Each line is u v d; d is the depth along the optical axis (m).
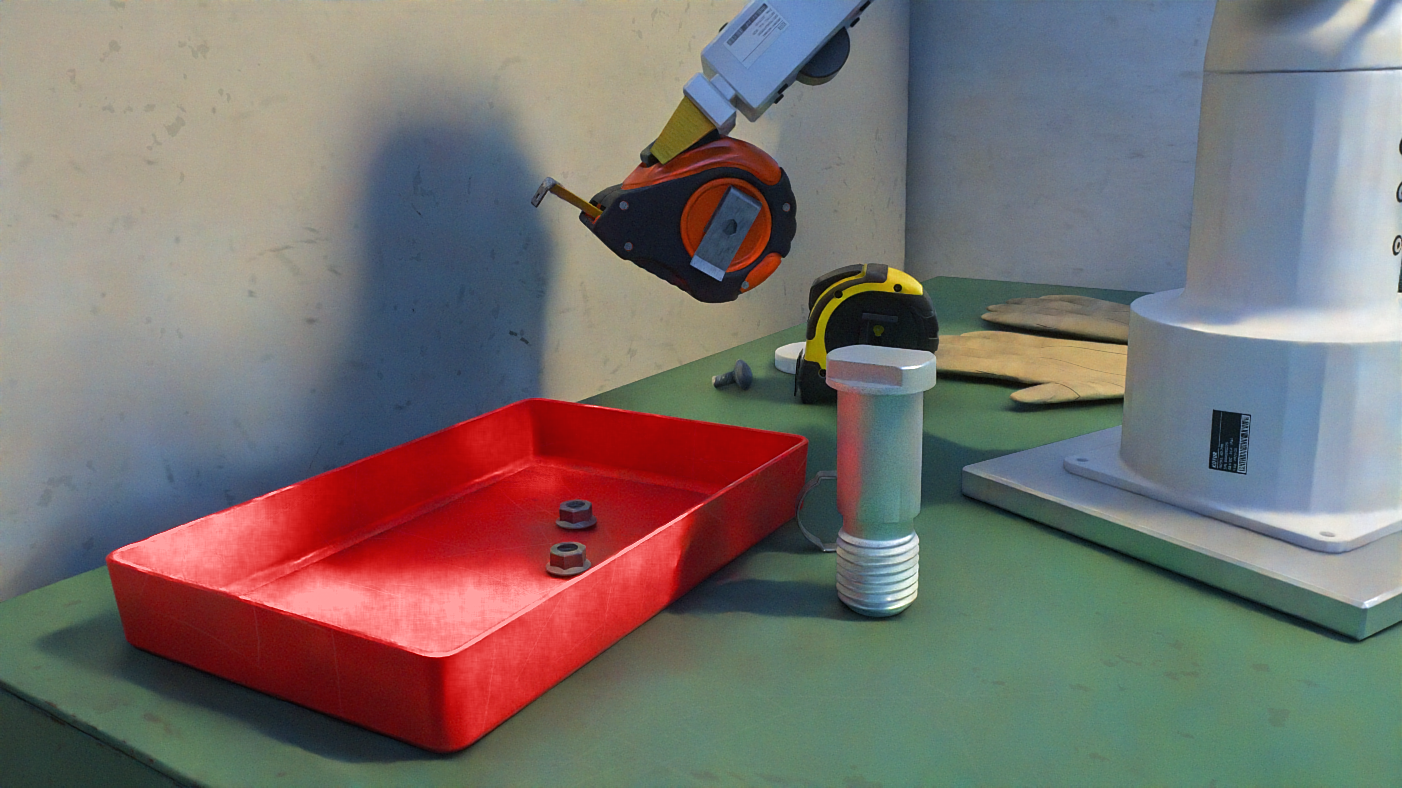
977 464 0.555
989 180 1.262
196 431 0.628
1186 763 0.338
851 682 0.387
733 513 0.475
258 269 0.647
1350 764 0.336
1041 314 0.899
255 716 0.375
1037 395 0.686
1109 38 1.162
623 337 0.918
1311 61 0.448
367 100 0.692
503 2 0.771
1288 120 0.456
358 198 0.696
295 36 0.647
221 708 0.380
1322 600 0.414
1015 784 0.330
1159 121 1.153
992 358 0.777
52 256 0.556
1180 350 0.483
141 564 0.427
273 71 0.639
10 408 0.549
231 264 0.633
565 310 0.858
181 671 0.405
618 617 0.412
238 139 0.627
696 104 0.555
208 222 0.619
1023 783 0.330
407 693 0.346
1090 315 0.913
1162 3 1.128
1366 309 0.469
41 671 0.407
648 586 0.426
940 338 0.834
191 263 0.614
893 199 1.271
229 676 0.392
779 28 0.551
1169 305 0.520
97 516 0.590
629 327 0.922
